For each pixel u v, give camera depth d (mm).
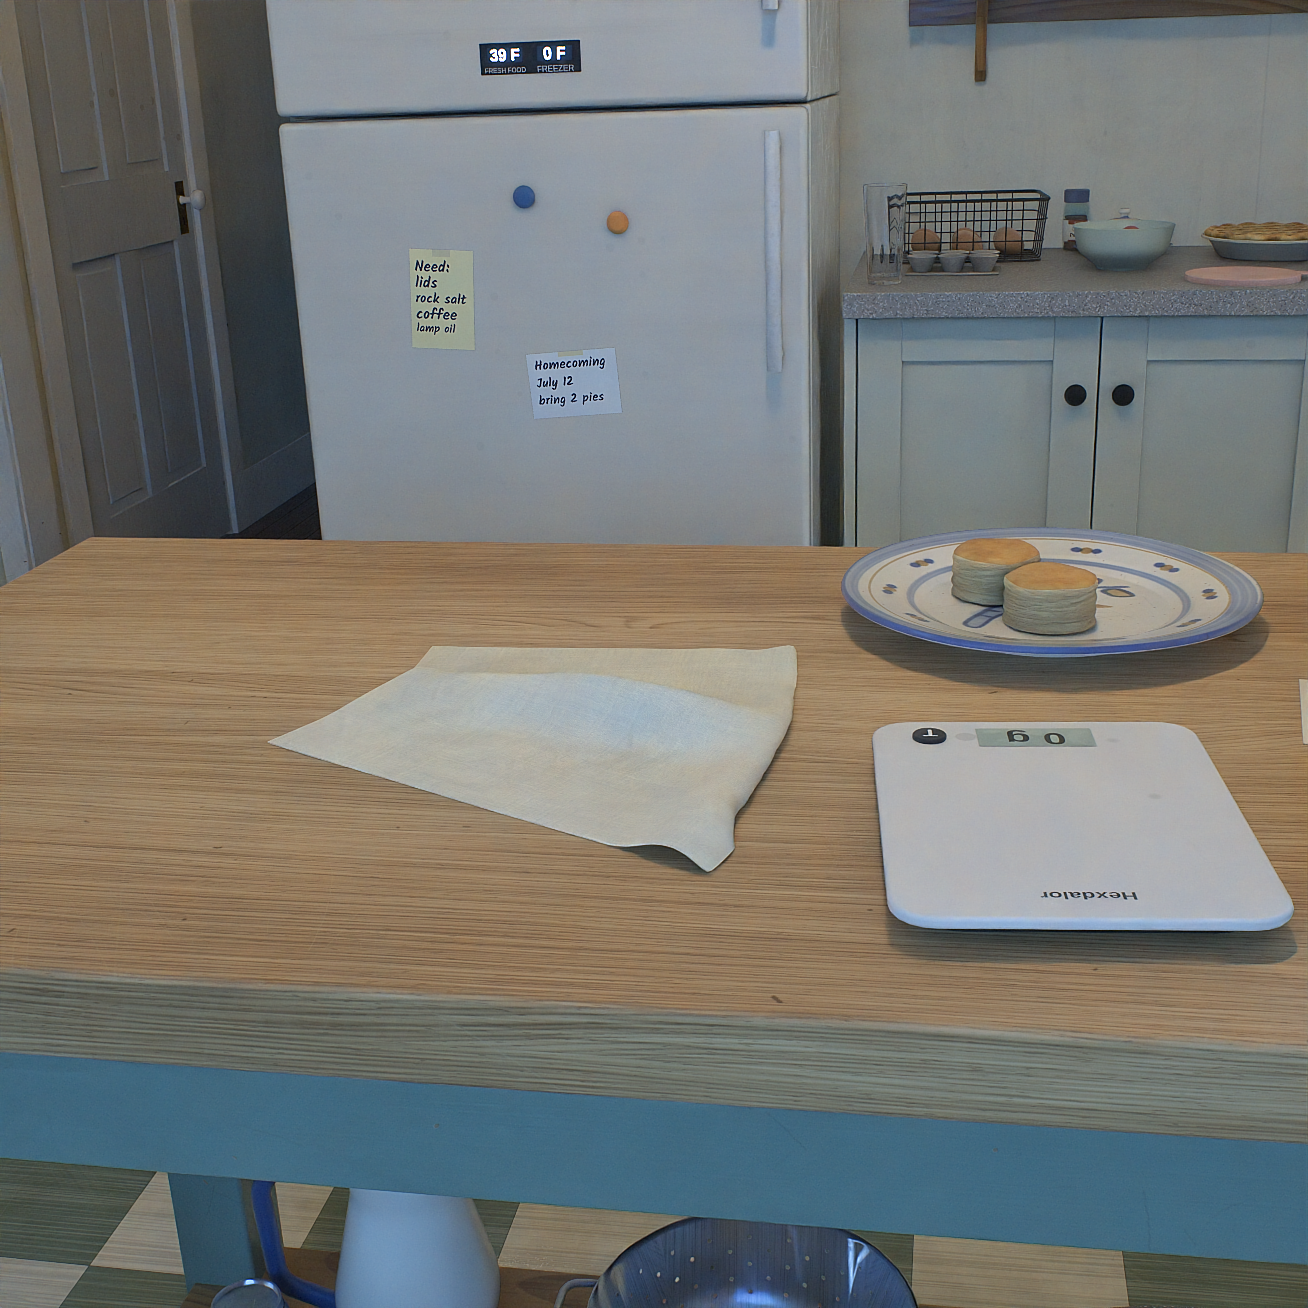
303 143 2497
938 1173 735
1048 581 1044
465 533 2666
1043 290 2557
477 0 2385
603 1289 1324
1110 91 3006
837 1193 748
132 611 1194
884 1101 663
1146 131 3019
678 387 2527
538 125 2430
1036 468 2690
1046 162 3066
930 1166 734
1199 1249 726
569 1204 775
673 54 2365
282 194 5188
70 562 1323
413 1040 691
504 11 2384
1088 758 842
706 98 2379
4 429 3588
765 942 714
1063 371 2623
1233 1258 724
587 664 1050
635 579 1225
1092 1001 660
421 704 979
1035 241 3000
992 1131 723
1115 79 2998
